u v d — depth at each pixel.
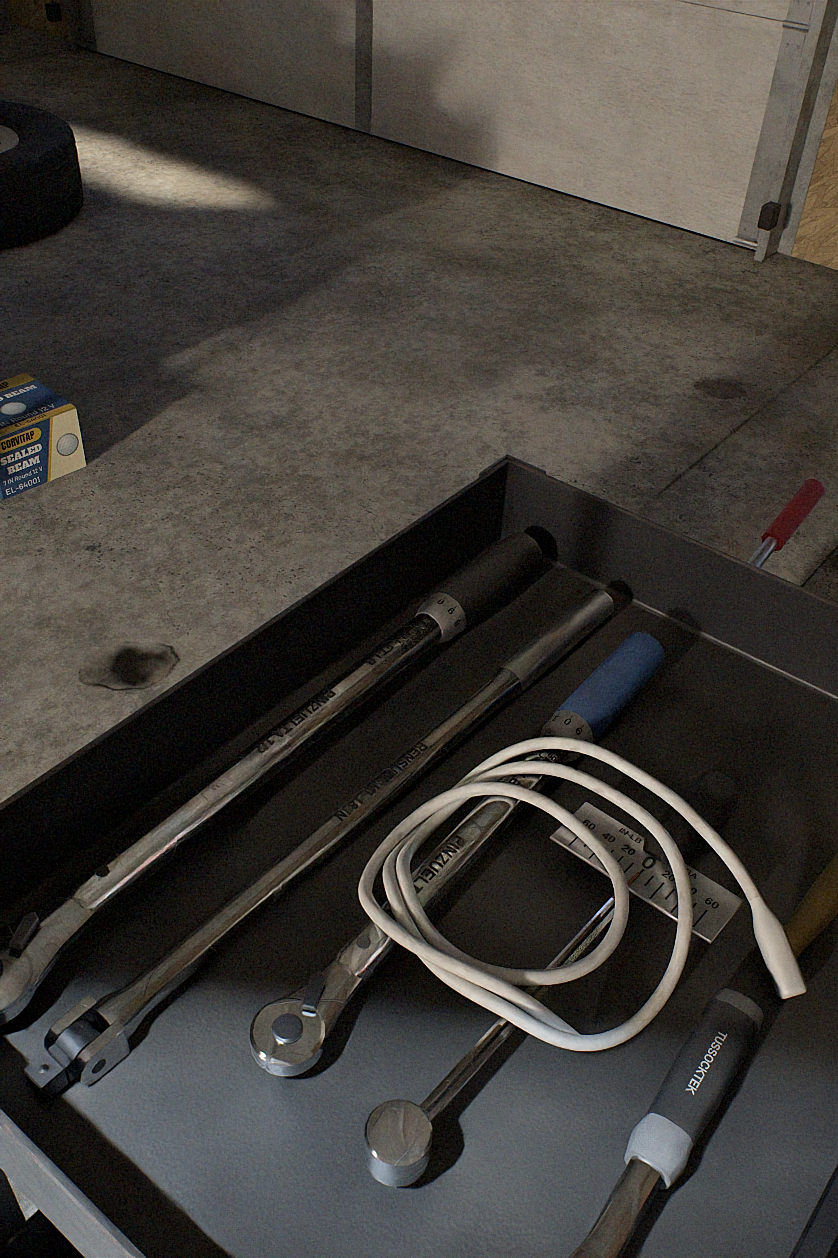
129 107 4.184
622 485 2.355
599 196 3.578
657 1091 0.508
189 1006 0.530
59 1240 0.765
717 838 0.576
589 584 0.790
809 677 0.715
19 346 2.713
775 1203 0.472
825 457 2.475
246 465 2.353
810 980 0.555
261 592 2.034
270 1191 0.467
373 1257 0.450
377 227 3.386
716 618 0.739
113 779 0.590
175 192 3.538
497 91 3.623
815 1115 0.502
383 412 2.545
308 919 0.569
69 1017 0.500
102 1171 0.471
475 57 3.612
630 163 3.457
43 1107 0.490
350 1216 0.461
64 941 0.526
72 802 0.571
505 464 0.784
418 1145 0.451
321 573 2.084
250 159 3.802
